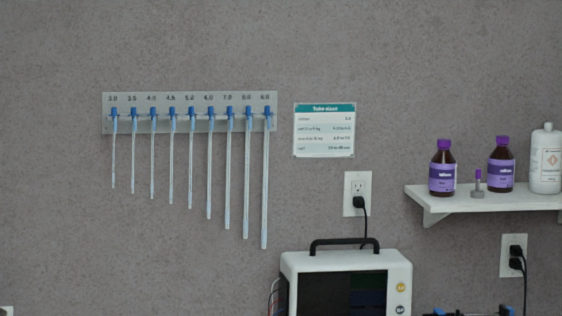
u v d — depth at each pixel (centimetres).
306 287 378.3
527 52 399.4
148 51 378.8
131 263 388.5
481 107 399.7
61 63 374.9
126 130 381.5
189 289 393.0
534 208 384.4
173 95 382.2
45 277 384.6
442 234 404.4
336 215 397.3
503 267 409.4
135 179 384.4
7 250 381.2
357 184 396.1
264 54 385.0
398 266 382.7
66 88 376.4
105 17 374.9
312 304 379.5
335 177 395.2
